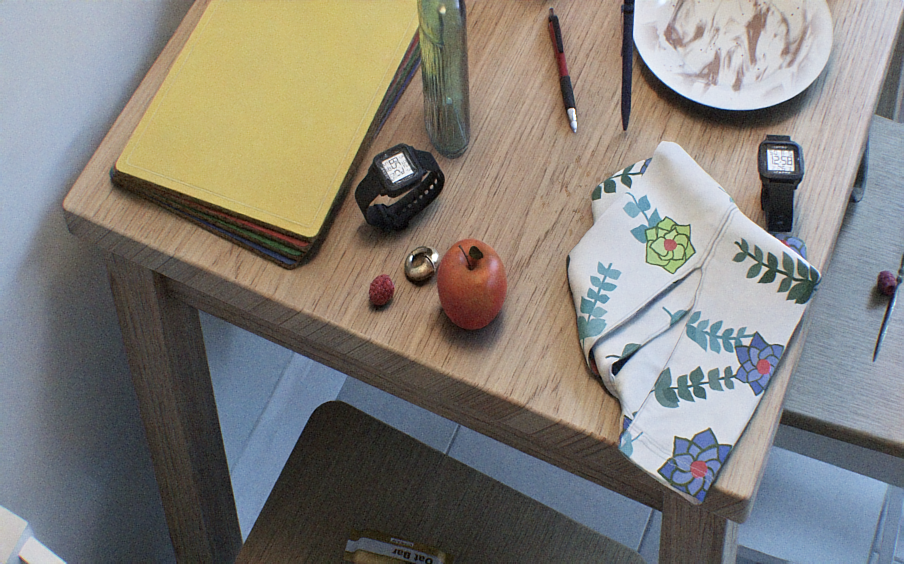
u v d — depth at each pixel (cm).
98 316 167.9
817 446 176.0
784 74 154.9
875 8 161.6
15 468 159.1
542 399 136.2
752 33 159.2
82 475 172.2
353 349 142.2
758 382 135.2
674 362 137.1
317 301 142.9
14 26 142.1
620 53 147.1
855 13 161.3
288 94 154.0
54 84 150.3
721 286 140.0
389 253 145.7
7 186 146.9
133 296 157.6
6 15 140.6
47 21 146.8
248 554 164.3
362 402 232.8
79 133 156.4
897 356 175.3
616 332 138.2
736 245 140.8
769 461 224.6
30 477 162.1
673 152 146.6
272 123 151.9
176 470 174.0
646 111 154.5
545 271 143.9
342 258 145.6
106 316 169.5
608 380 135.4
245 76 155.5
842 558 215.4
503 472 225.3
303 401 221.9
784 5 160.8
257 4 161.3
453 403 147.4
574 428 134.6
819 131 152.3
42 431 162.4
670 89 156.1
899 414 171.0
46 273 156.5
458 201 148.9
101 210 149.9
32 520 164.4
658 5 160.6
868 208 187.4
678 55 157.8
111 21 157.1
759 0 161.9
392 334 140.6
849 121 153.0
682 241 142.8
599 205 146.1
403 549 162.0
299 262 145.4
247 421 209.8
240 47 157.8
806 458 224.6
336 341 142.7
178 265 147.1
